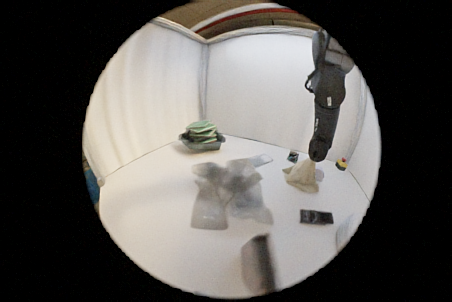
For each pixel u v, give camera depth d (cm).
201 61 57.4
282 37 28.3
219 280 5.5
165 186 26.2
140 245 6.8
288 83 44.2
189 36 34.0
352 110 24.3
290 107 49.7
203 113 78.7
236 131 75.7
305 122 48.9
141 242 7.6
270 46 36.2
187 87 59.0
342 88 5.8
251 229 16.8
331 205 16.9
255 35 35.1
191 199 23.8
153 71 31.1
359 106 18.4
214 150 52.7
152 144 46.8
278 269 6.6
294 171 30.1
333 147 41.7
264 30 28.8
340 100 7.4
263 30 29.1
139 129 37.0
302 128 51.2
